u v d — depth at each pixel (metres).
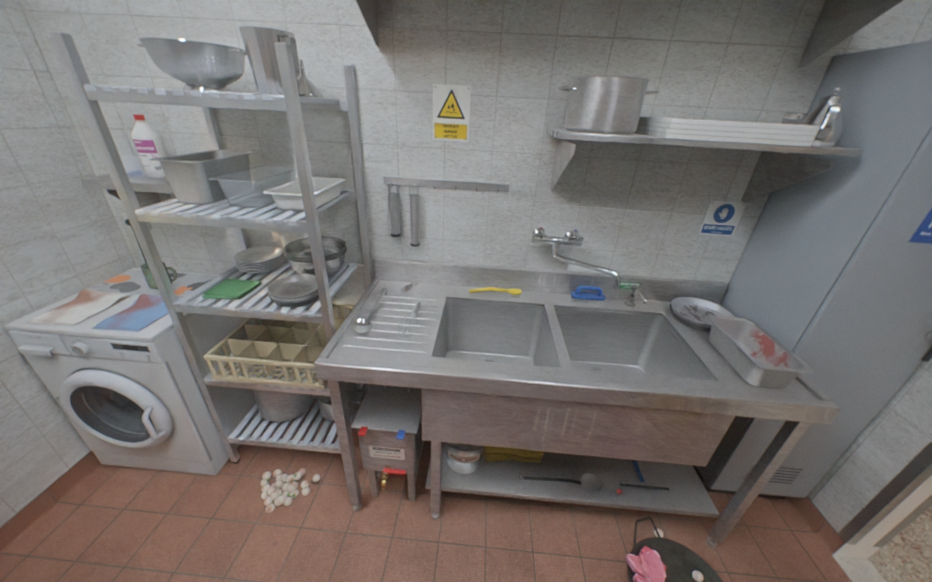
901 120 1.000
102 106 1.474
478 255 1.674
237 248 1.748
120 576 1.341
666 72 1.279
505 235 1.617
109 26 1.335
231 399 1.764
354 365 1.145
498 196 1.535
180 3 1.285
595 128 1.113
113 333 1.313
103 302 1.476
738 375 1.215
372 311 1.424
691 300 1.640
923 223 1.032
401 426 1.389
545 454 1.700
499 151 1.448
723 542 1.556
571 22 1.230
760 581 1.430
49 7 1.320
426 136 1.440
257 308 1.314
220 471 1.734
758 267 1.476
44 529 1.470
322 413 1.791
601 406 1.160
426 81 1.347
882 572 1.481
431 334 1.340
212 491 1.645
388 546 1.477
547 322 1.499
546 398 1.145
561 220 1.565
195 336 1.507
